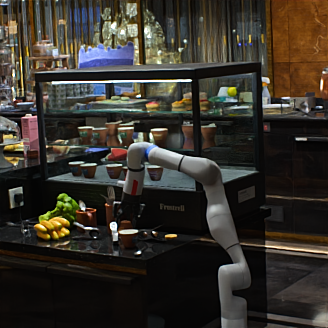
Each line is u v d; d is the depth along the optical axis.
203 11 10.353
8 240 3.495
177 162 3.243
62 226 3.494
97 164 4.299
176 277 3.311
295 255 5.601
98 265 3.256
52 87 7.239
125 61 7.508
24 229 3.647
